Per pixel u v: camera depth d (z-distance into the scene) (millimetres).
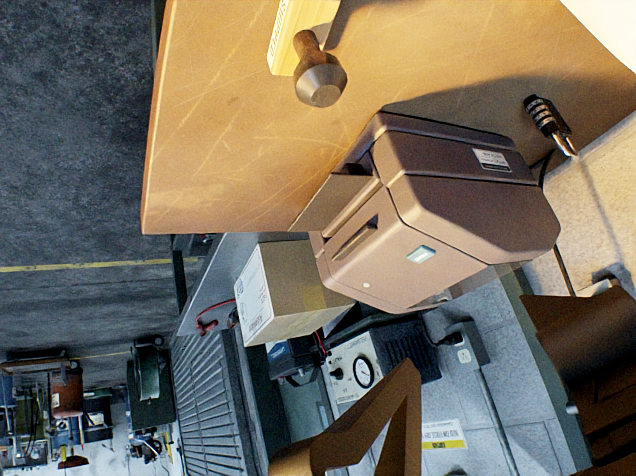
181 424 4628
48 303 2776
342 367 952
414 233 357
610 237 573
